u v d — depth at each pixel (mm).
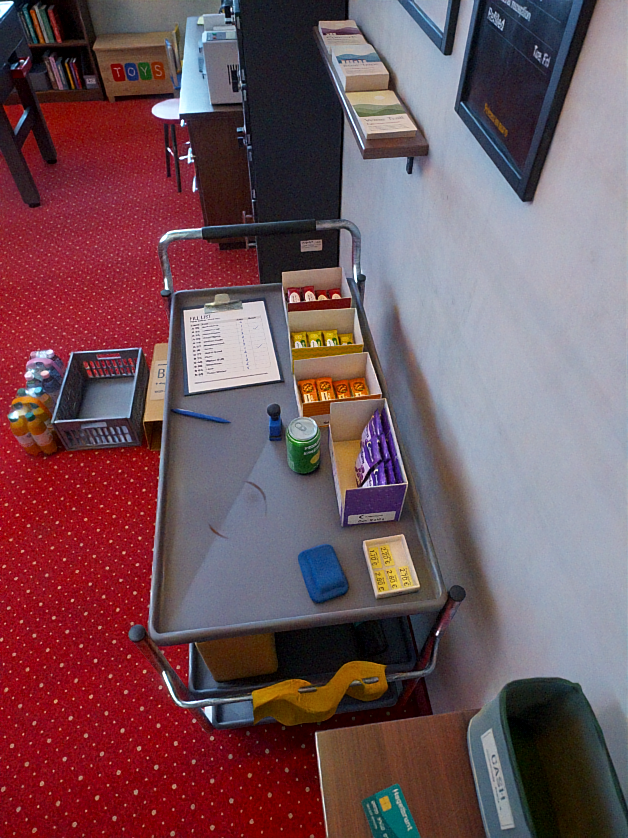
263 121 1857
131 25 4457
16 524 1976
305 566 941
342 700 1446
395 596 919
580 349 612
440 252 1042
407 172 1179
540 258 679
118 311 2762
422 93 1056
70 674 1645
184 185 3612
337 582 914
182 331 1354
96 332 2659
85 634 1721
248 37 1666
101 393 2379
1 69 2944
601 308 567
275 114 1844
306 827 1403
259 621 874
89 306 2790
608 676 619
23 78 3407
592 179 561
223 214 2926
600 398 584
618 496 569
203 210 2898
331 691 959
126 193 3546
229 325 1366
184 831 1399
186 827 1404
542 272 677
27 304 2802
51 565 1873
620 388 549
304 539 988
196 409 1192
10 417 2013
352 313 1296
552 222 643
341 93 1215
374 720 1561
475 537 1004
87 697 1603
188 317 1387
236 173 2765
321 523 1009
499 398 840
